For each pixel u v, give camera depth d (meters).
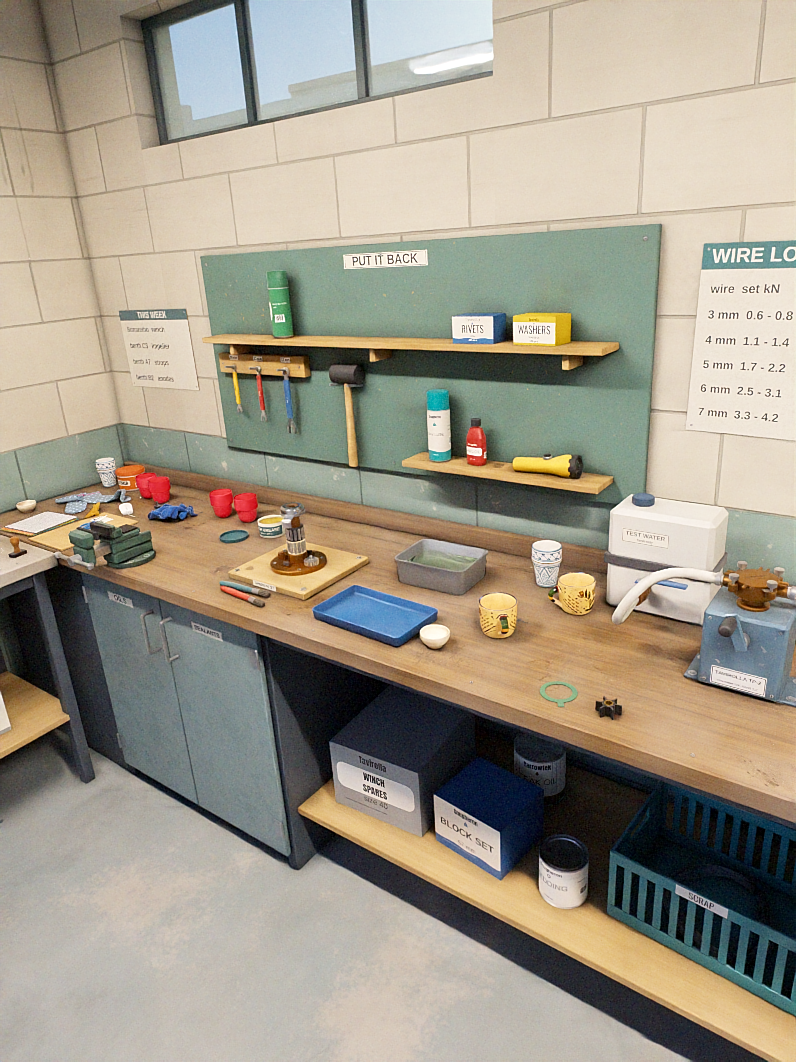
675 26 1.525
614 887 1.734
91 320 2.997
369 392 2.288
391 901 2.118
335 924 2.057
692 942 1.637
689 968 1.636
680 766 1.275
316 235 2.242
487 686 1.526
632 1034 1.726
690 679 1.505
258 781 2.175
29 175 2.711
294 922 2.071
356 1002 1.840
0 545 2.494
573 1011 1.785
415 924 2.041
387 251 2.086
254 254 2.387
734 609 1.421
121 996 1.893
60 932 2.087
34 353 2.831
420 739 2.103
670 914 1.650
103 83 2.578
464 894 1.860
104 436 3.128
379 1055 1.716
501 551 2.175
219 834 2.406
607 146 1.676
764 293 1.582
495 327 1.879
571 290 1.809
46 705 2.638
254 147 2.275
